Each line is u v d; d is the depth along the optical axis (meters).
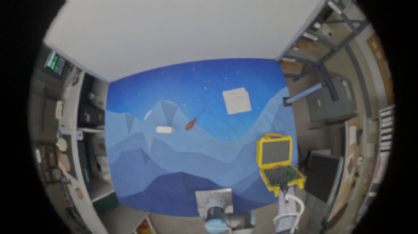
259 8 0.298
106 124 0.604
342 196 0.439
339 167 0.412
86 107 0.625
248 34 0.464
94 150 0.842
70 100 0.426
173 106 0.623
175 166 0.569
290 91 1.423
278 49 0.567
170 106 0.623
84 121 0.591
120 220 0.686
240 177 0.559
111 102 0.630
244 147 0.586
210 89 0.638
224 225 0.319
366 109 0.457
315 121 1.348
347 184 0.466
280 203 0.210
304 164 1.080
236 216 0.360
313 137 1.307
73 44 0.172
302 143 1.298
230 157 0.578
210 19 0.369
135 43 0.408
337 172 0.407
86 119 0.619
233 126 0.605
